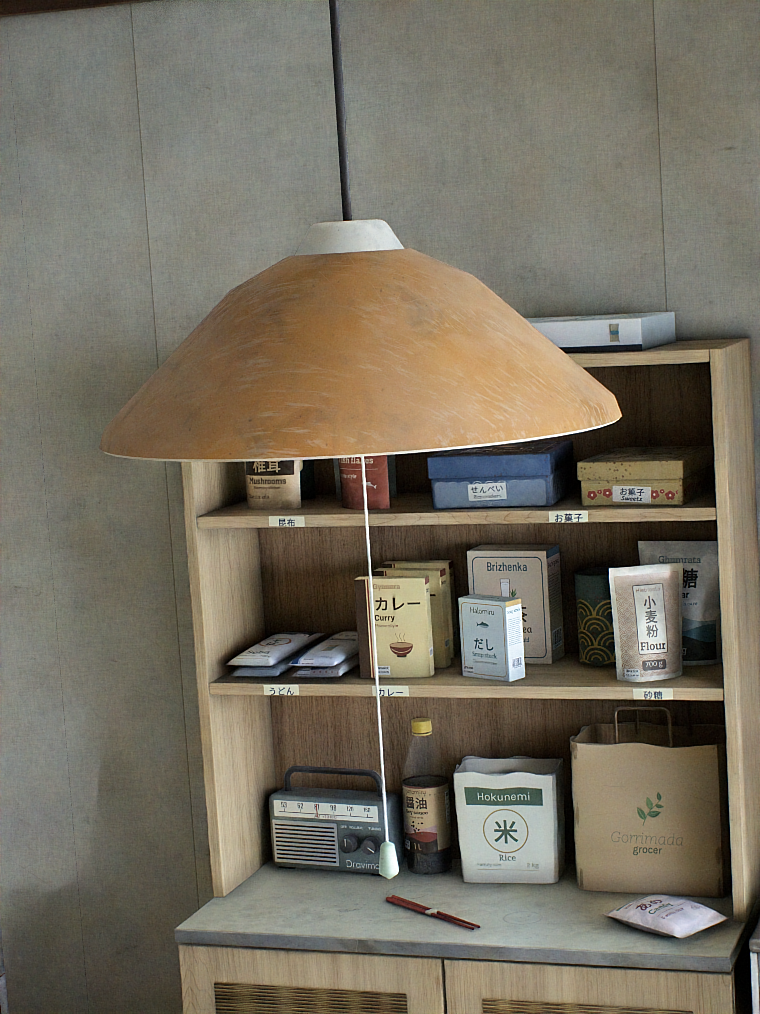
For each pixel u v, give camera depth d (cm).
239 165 360.3
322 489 362.7
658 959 310.5
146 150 365.4
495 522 326.0
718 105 332.7
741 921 322.1
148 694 380.3
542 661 344.5
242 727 359.4
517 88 342.8
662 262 339.1
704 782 331.7
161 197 365.8
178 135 363.1
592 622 339.6
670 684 323.0
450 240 350.0
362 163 353.1
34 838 392.3
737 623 319.1
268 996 333.1
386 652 340.7
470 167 347.2
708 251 336.5
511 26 341.6
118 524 377.4
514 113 343.5
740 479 324.3
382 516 331.9
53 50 368.5
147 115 364.5
